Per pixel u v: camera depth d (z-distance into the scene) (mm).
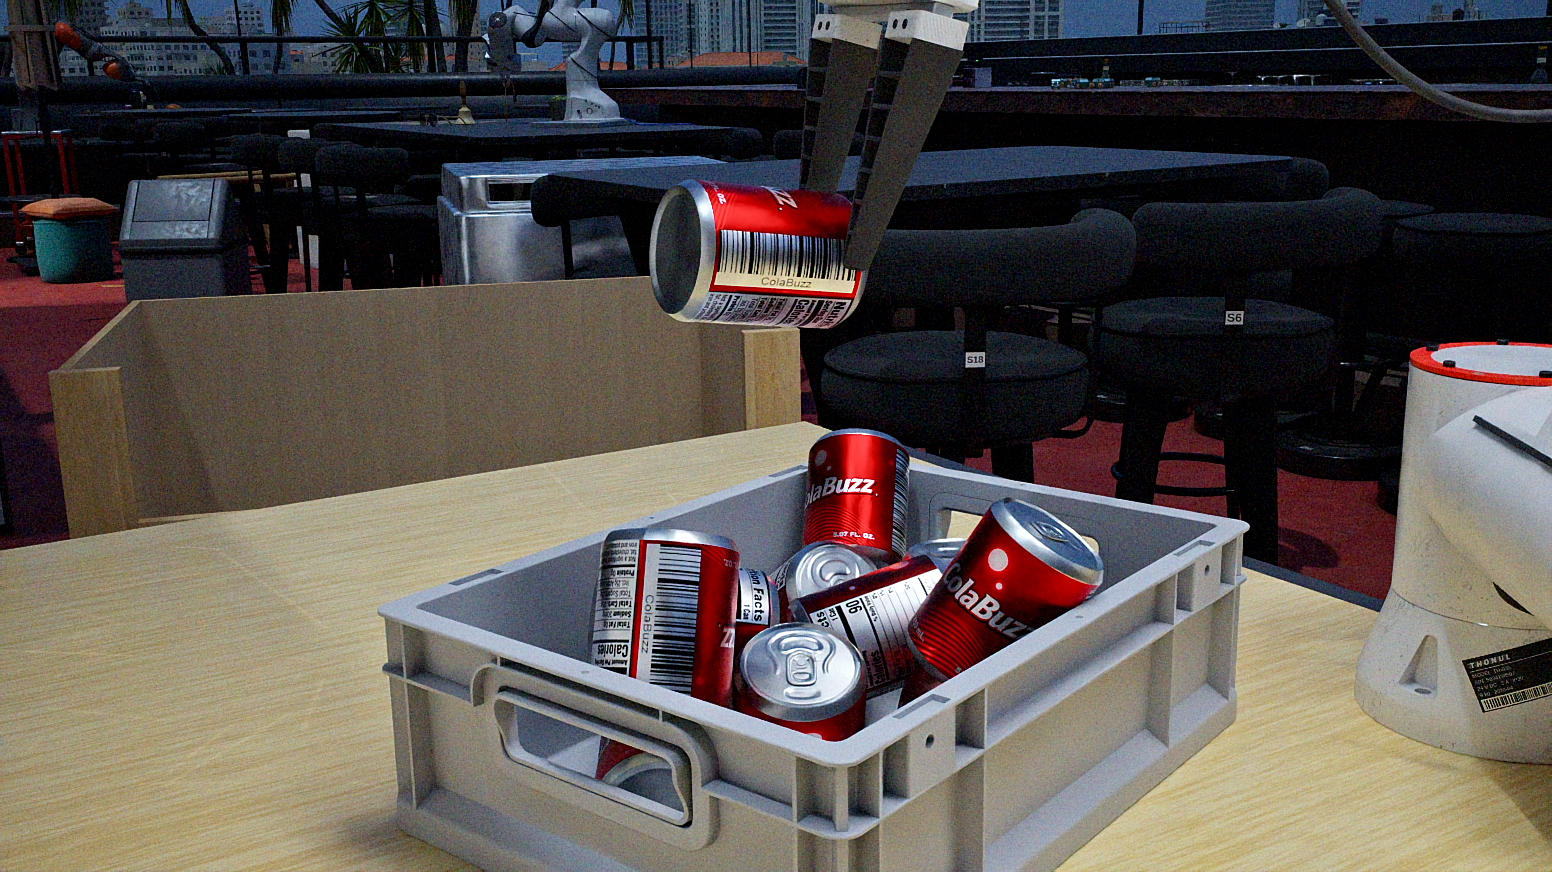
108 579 1203
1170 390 2559
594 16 5342
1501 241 3840
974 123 6907
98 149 11718
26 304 8458
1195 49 8817
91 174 11726
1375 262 5193
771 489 993
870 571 924
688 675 694
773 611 796
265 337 2430
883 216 715
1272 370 2489
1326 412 4610
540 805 737
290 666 1019
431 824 774
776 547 1005
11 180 10672
